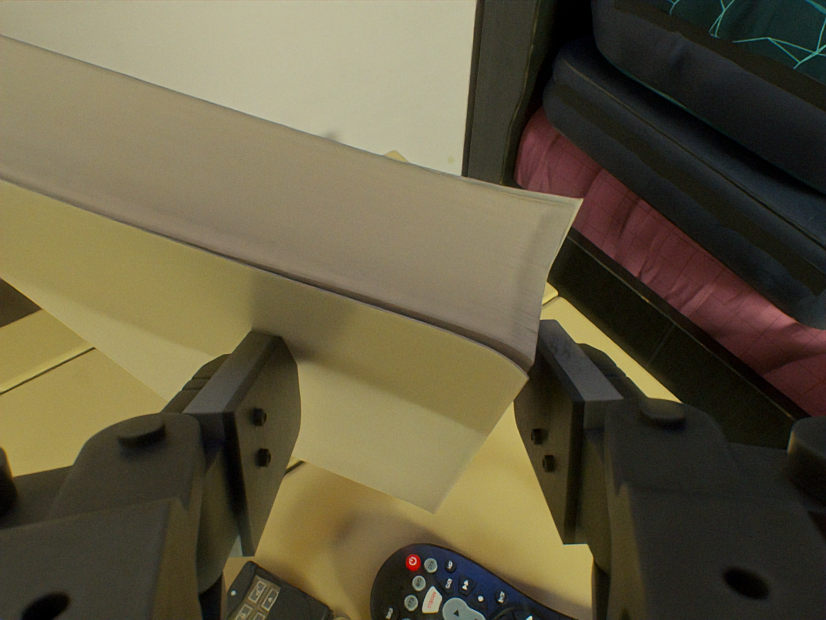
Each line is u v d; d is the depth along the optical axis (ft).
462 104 2.442
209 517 0.209
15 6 1.283
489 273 0.244
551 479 0.266
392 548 1.060
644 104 1.800
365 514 1.097
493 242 0.251
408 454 0.476
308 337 0.295
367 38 1.920
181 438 0.198
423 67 2.163
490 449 1.180
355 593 1.013
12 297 1.756
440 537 1.073
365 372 0.313
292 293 0.250
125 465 0.182
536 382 0.292
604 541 0.212
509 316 0.236
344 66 1.939
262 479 0.263
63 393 1.253
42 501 0.191
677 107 1.784
